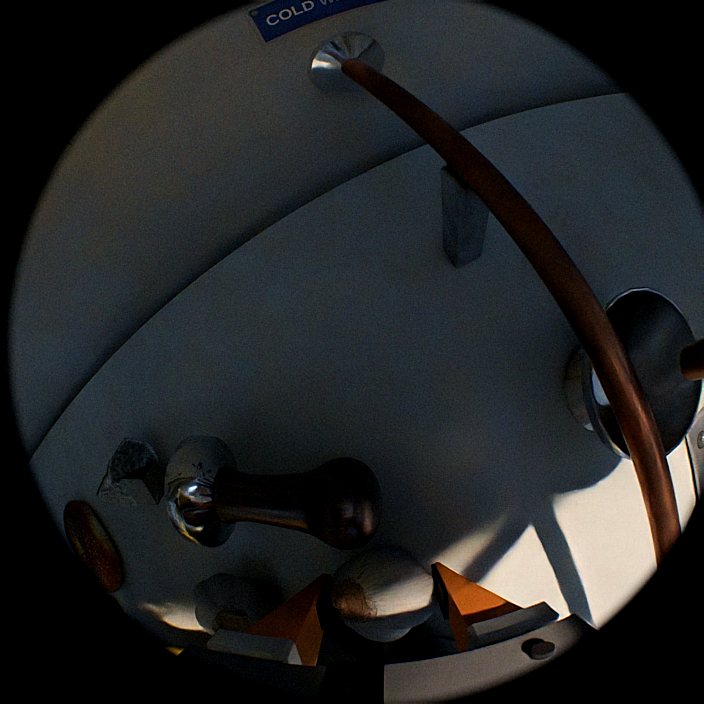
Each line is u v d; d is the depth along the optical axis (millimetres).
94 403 208
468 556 134
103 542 166
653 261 139
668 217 139
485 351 154
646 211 145
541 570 123
